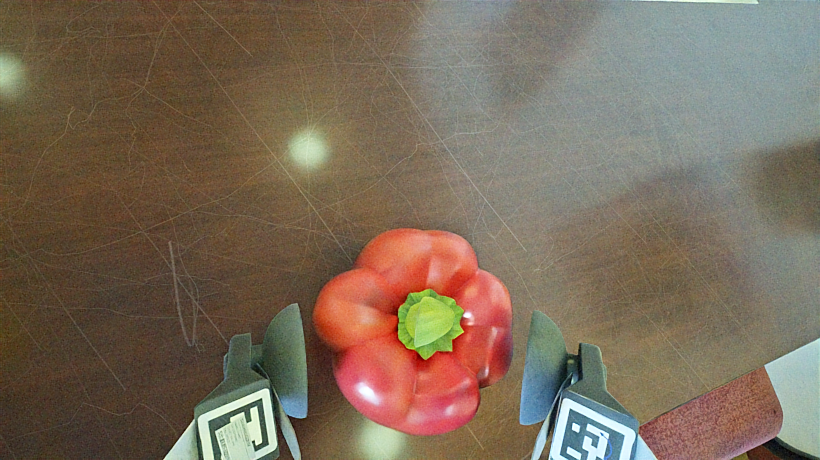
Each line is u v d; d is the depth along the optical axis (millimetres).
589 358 122
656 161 323
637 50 365
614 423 97
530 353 122
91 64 220
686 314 280
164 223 204
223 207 215
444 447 206
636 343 260
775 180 358
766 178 356
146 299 191
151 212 204
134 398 177
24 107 204
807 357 959
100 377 176
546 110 307
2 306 174
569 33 345
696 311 283
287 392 121
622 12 378
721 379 270
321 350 205
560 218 276
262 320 202
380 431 200
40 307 178
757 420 603
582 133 310
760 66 415
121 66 225
